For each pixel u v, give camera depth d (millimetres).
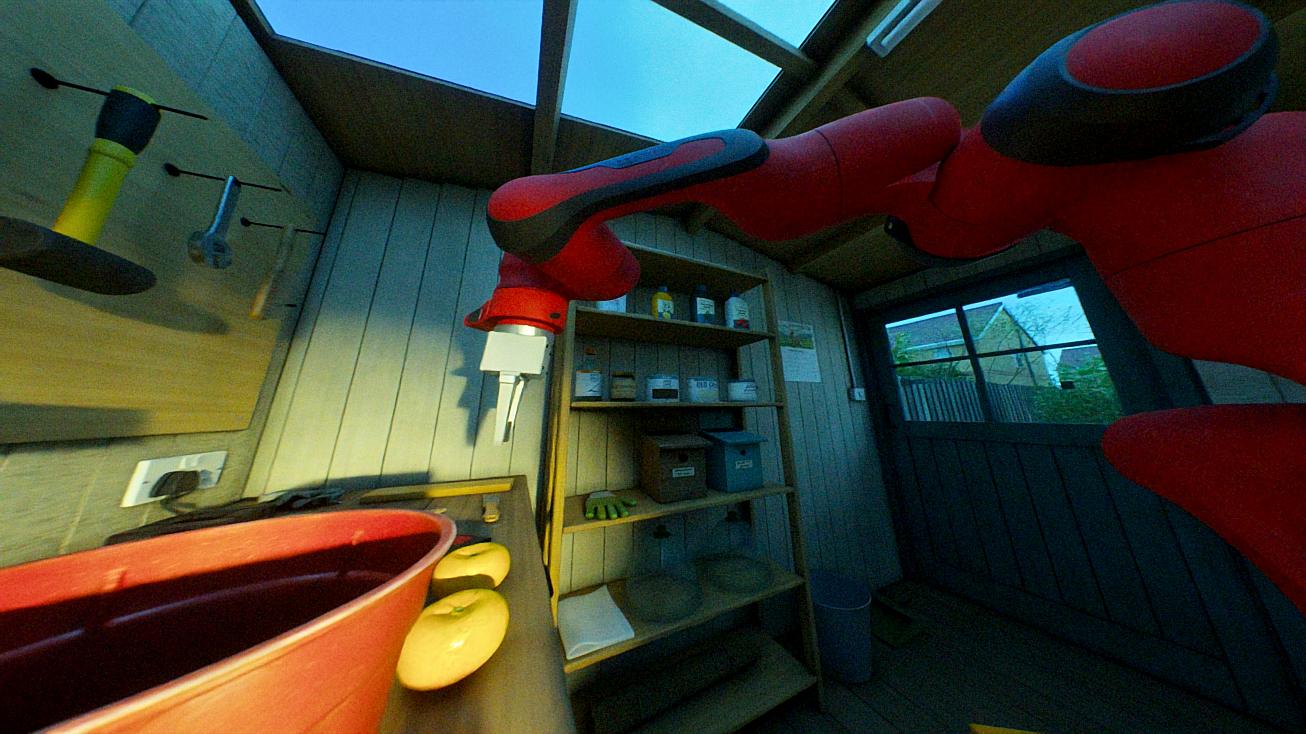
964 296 1422
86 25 353
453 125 809
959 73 790
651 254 975
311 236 766
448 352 878
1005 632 1128
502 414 318
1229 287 179
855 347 1796
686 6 611
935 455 1469
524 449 902
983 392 1338
